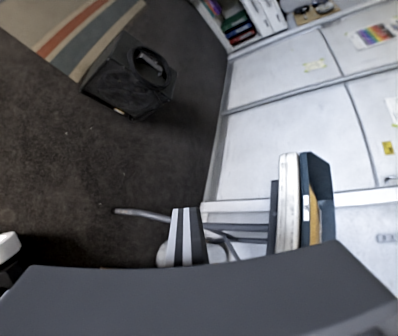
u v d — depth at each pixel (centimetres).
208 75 165.7
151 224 96.6
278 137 125.3
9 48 52.7
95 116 80.8
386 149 76.5
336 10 134.3
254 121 146.3
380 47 95.7
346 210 74.2
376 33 101.4
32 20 58.7
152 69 70.6
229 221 111.7
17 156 54.5
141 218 92.5
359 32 112.0
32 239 54.2
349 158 88.4
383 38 95.9
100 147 81.2
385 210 62.8
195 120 139.5
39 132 61.4
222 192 133.1
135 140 96.7
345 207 75.1
